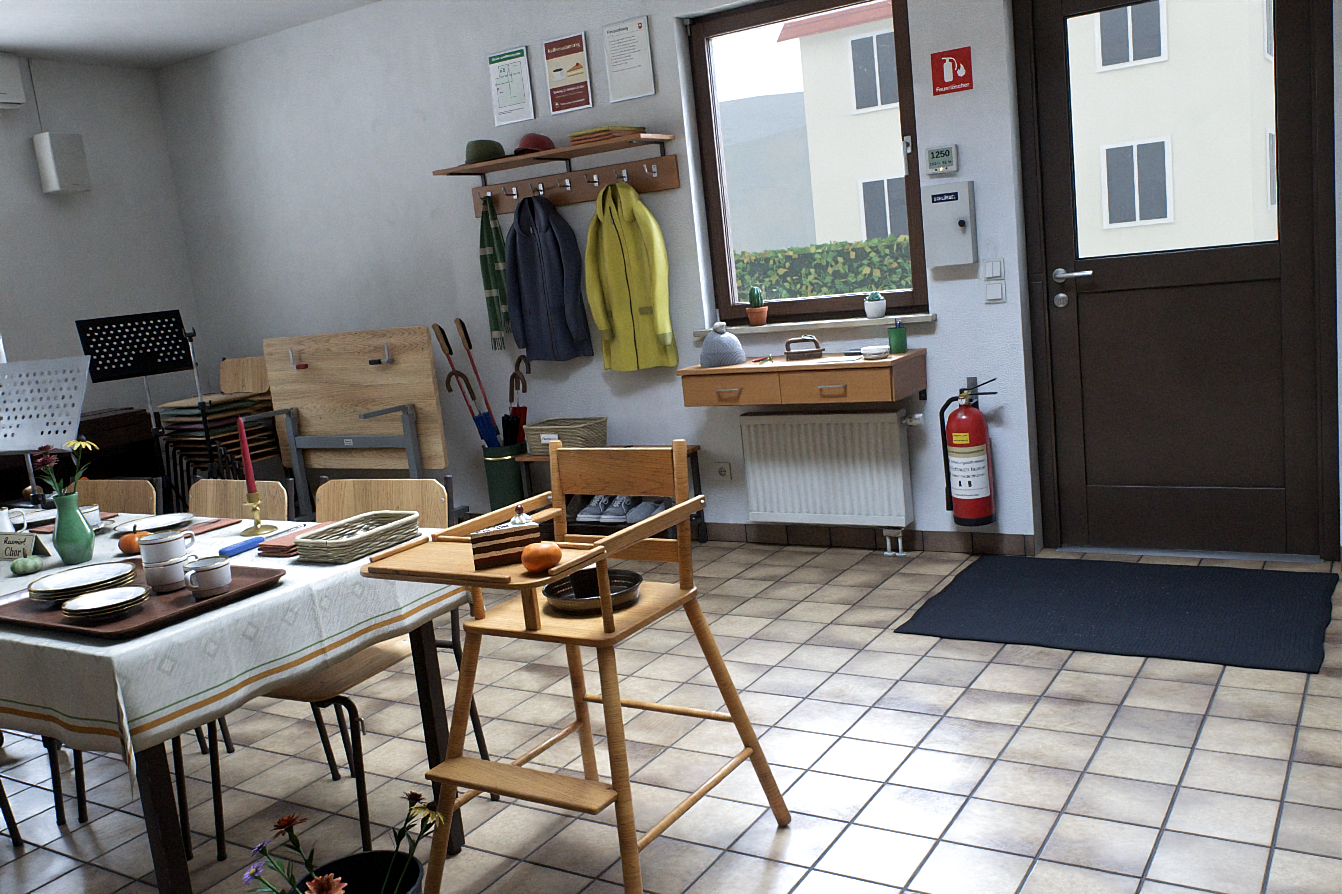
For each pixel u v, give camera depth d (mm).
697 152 4934
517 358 5584
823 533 4865
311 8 5605
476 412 5796
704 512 5177
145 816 2000
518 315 5355
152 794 1975
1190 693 3028
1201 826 2382
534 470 5666
